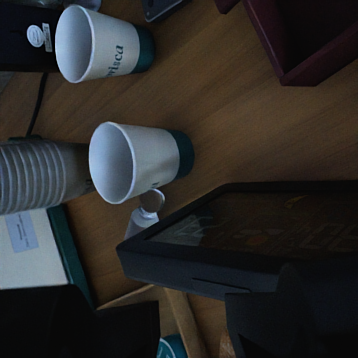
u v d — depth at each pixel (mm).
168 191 451
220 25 383
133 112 483
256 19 303
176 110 432
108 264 544
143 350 111
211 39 392
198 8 400
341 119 310
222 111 389
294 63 307
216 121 396
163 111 446
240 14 366
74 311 68
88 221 570
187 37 413
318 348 59
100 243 554
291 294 68
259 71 357
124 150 424
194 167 421
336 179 316
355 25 254
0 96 745
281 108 345
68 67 435
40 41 500
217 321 415
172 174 401
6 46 472
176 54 426
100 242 553
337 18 301
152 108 459
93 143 402
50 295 64
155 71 450
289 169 344
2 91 737
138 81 472
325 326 60
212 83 395
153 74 453
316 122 324
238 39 370
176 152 400
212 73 394
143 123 471
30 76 657
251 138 369
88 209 568
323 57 271
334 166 317
